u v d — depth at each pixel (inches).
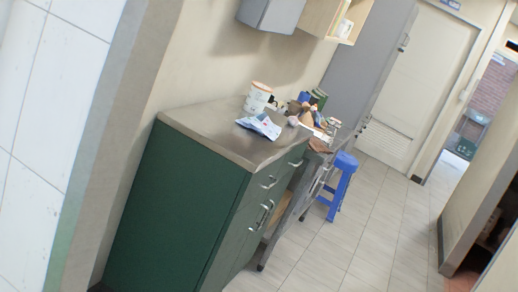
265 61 96.45
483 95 371.26
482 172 154.54
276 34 94.10
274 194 84.98
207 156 63.32
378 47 150.82
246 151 64.61
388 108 233.29
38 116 33.86
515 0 200.32
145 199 68.00
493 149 154.47
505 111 163.15
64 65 32.17
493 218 162.29
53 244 35.31
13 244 37.56
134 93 32.88
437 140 225.70
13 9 33.06
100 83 30.98
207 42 68.12
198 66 69.52
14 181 36.05
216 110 76.04
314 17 89.34
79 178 33.08
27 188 35.63
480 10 207.14
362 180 197.71
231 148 63.24
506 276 86.21
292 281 105.71
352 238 140.45
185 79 67.80
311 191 120.39
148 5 28.91
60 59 32.21
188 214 65.98
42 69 32.96
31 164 34.99
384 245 145.47
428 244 162.11
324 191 166.83
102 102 31.19
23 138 34.82
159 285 70.13
